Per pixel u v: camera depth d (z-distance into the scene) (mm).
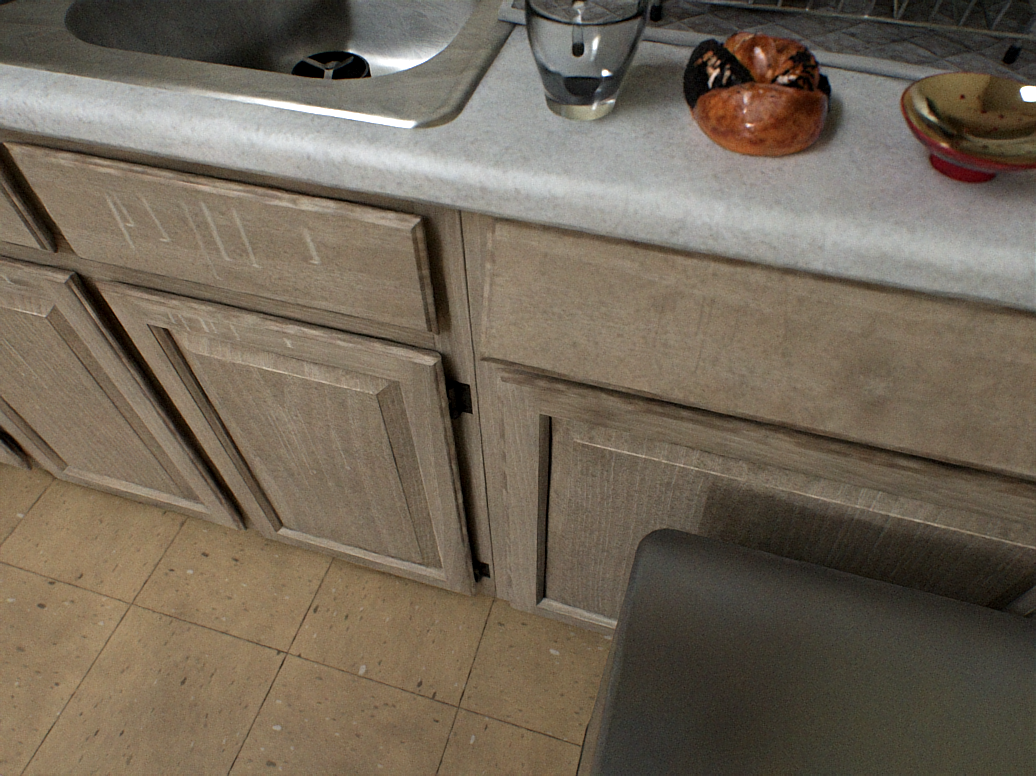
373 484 885
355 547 1097
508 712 1116
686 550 575
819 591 552
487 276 530
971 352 458
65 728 1111
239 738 1099
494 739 1093
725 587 554
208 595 1243
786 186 448
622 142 482
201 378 814
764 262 458
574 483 743
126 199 597
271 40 896
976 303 444
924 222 424
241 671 1161
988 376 463
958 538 625
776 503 664
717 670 515
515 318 539
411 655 1173
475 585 1066
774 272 466
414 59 927
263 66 891
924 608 542
